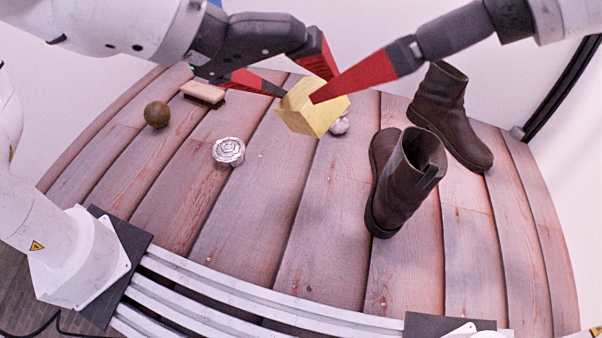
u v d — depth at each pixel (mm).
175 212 423
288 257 383
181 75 745
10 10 77
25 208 163
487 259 376
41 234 184
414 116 607
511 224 424
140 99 656
